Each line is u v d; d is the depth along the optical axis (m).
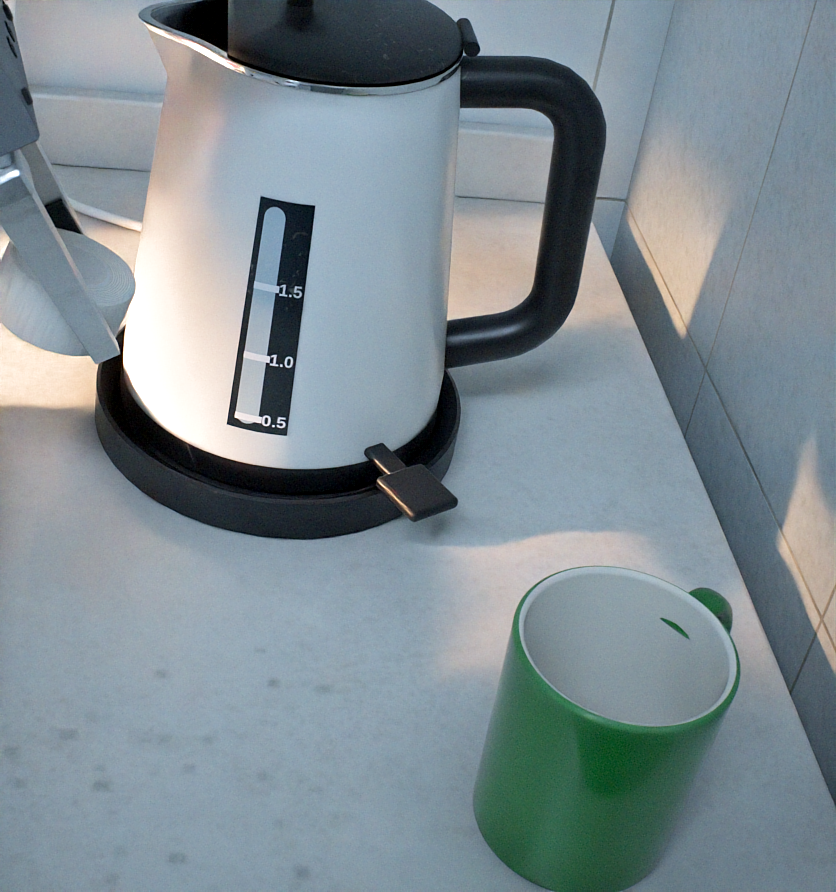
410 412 0.673
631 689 0.551
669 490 0.729
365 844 0.524
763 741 0.591
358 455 0.662
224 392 0.641
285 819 0.529
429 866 0.519
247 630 0.610
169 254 0.639
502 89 0.638
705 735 0.477
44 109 0.914
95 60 0.917
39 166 0.561
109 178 0.931
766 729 0.597
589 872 0.504
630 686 0.551
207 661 0.592
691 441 0.844
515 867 0.516
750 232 0.780
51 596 0.611
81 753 0.543
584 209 0.674
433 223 0.636
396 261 0.626
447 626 0.627
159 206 0.643
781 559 0.709
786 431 0.716
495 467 0.728
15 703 0.559
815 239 0.700
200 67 0.603
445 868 0.520
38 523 0.649
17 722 0.551
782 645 0.699
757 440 0.750
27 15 0.898
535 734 0.485
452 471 0.720
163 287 0.647
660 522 0.707
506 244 0.925
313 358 0.630
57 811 0.519
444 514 0.692
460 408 0.729
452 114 0.625
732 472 0.780
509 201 0.976
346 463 0.662
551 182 0.674
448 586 0.649
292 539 0.663
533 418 0.768
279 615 0.620
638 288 0.960
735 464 0.777
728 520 0.780
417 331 0.654
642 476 0.737
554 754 0.481
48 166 0.562
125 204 0.905
